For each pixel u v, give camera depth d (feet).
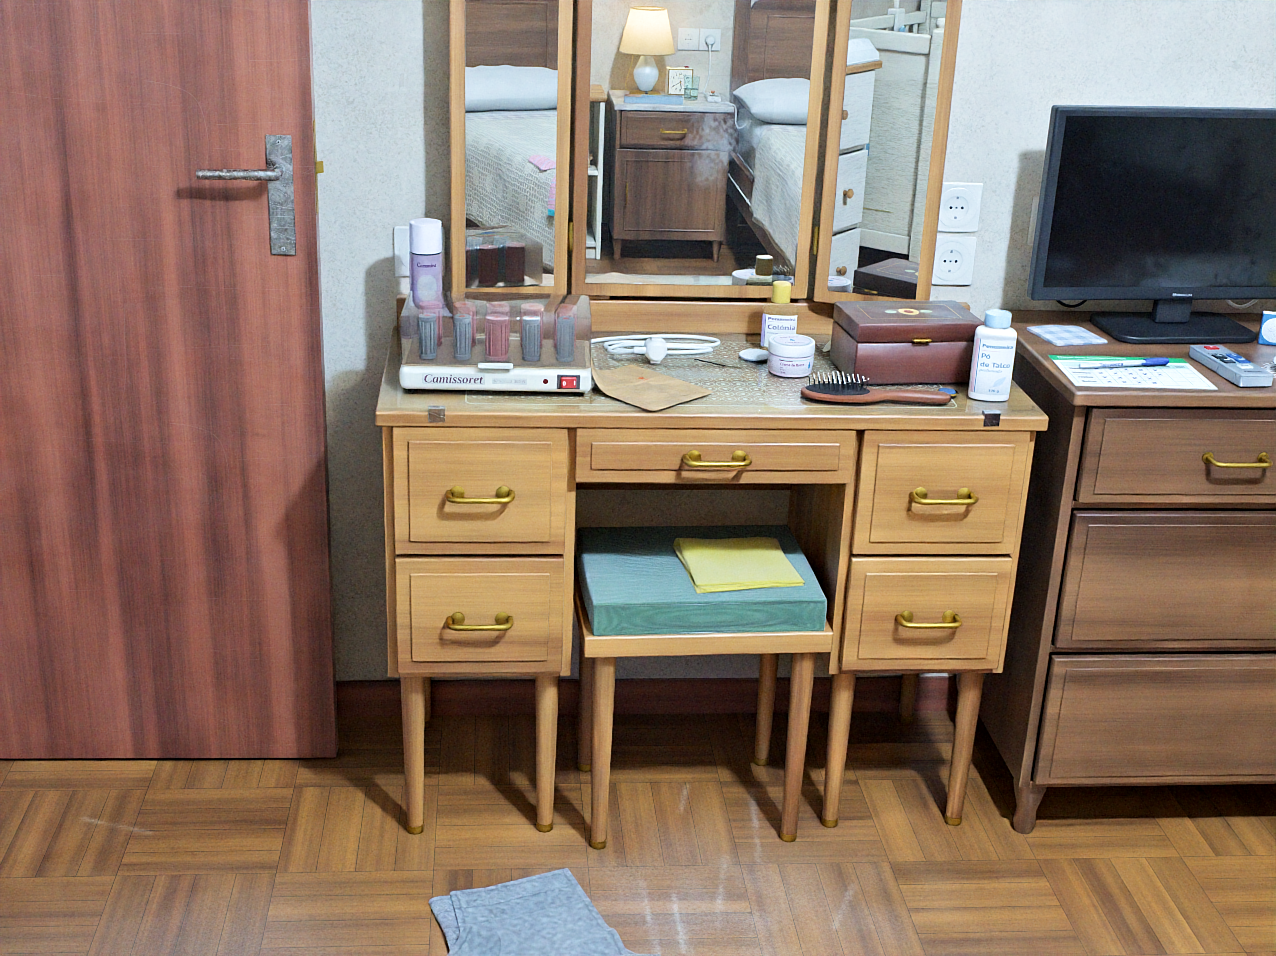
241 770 8.873
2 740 8.801
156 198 7.748
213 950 7.435
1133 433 7.611
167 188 7.733
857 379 7.679
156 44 7.480
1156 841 8.558
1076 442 7.676
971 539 7.796
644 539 8.441
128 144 7.643
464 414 7.341
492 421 7.364
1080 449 7.838
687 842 8.387
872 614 7.907
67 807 8.475
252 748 8.922
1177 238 8.284
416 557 7.628
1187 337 8.296
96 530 8.373
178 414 8.165
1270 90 8.528
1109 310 8.922
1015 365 8.474
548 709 8.131
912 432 7.572
